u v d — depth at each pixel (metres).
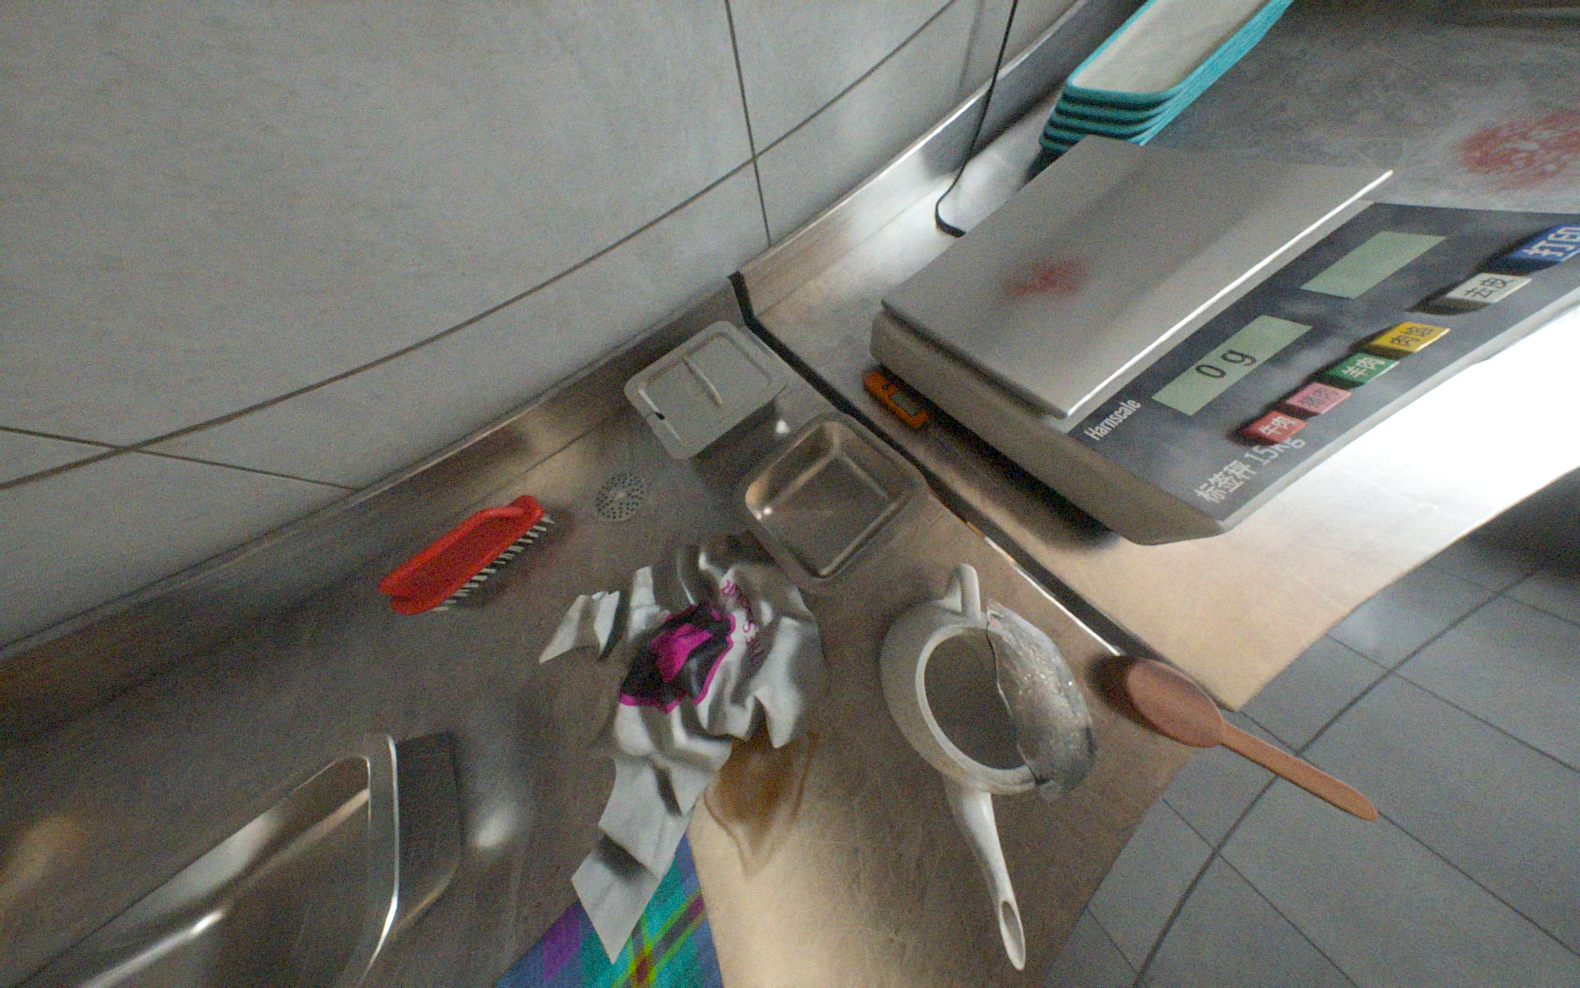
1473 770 0.919
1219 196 0.381
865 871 0.291
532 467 0.493
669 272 0.446
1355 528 0.348
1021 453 0.367
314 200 0.283
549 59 0.297
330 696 0.404
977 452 0.415
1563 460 0.358
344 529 0.416
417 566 0.380
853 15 0.407
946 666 0.327
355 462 0.398
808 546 0.395
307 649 0.428
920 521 0.390
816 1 0.379
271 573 0.414
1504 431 0.369
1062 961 0.846
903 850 0.292
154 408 0.319
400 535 0.455
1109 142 0.438
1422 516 0.349
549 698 0.370
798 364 0.532
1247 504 0.285
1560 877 0.873
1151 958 0.842
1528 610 1.011
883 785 0.307
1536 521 1.075
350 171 0.282
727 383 0.431
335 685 0.408
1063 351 0.337
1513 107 0.496
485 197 0.318
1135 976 0.836
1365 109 0.530
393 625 0.425
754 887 0.296
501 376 0.412
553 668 0.381
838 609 0.364
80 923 0.306
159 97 0.249
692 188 0.401
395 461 0.416
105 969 0.320
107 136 0.251
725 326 0.465
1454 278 0.337
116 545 0.367
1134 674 0.300
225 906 0.347
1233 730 0.296
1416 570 1.048
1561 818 0.897
